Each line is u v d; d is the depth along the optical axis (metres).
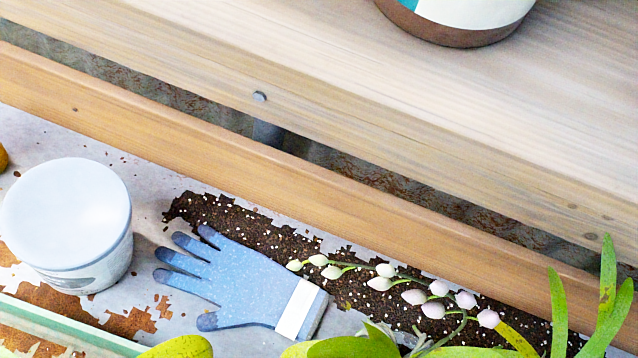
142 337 0.749
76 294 0.752
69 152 0.858
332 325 0.797
